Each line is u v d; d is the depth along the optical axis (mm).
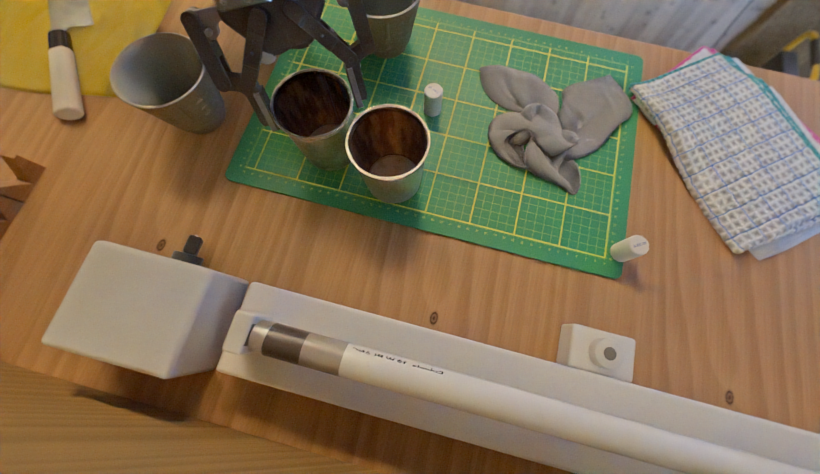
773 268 372
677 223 383
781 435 286
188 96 328
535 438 281
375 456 314
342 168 389
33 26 436
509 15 459
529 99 414
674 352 345
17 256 357
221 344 328
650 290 362
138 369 266
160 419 296
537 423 250
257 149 393
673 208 388
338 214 377
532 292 359
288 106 346
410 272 361
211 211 375
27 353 331
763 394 336
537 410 252
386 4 416
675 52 449
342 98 355
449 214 377
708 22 1321
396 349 297
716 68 431
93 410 279
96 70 419
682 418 288
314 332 300
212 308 299
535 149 382
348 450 315
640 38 1450
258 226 371
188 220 371
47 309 343
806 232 374
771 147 392
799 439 285
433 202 380
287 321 302
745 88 414
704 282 366
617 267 365
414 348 298
